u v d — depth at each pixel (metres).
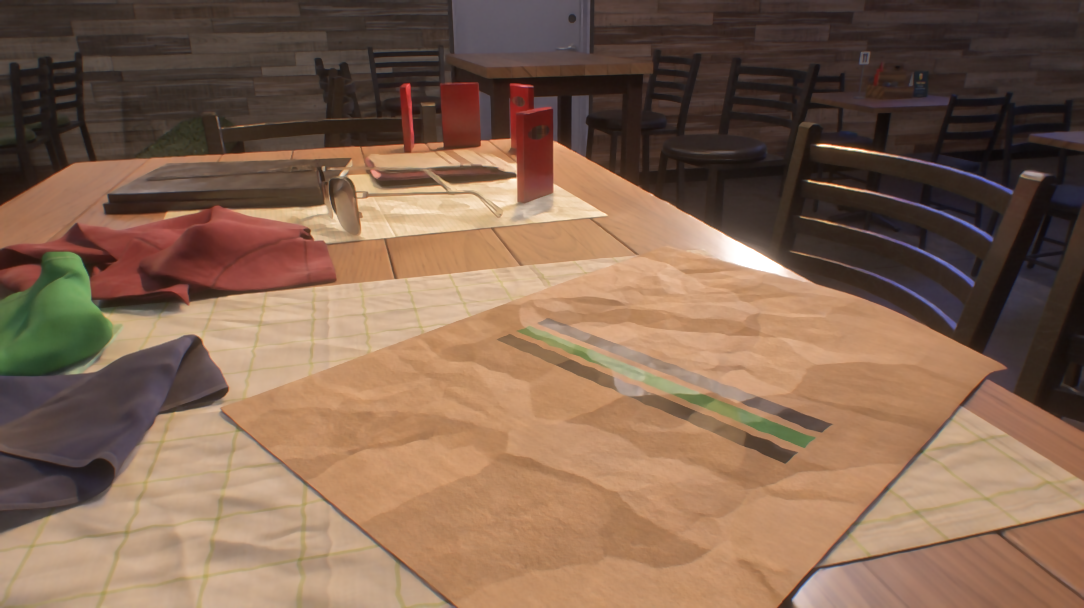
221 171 0.854
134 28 4.369
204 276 0.524
